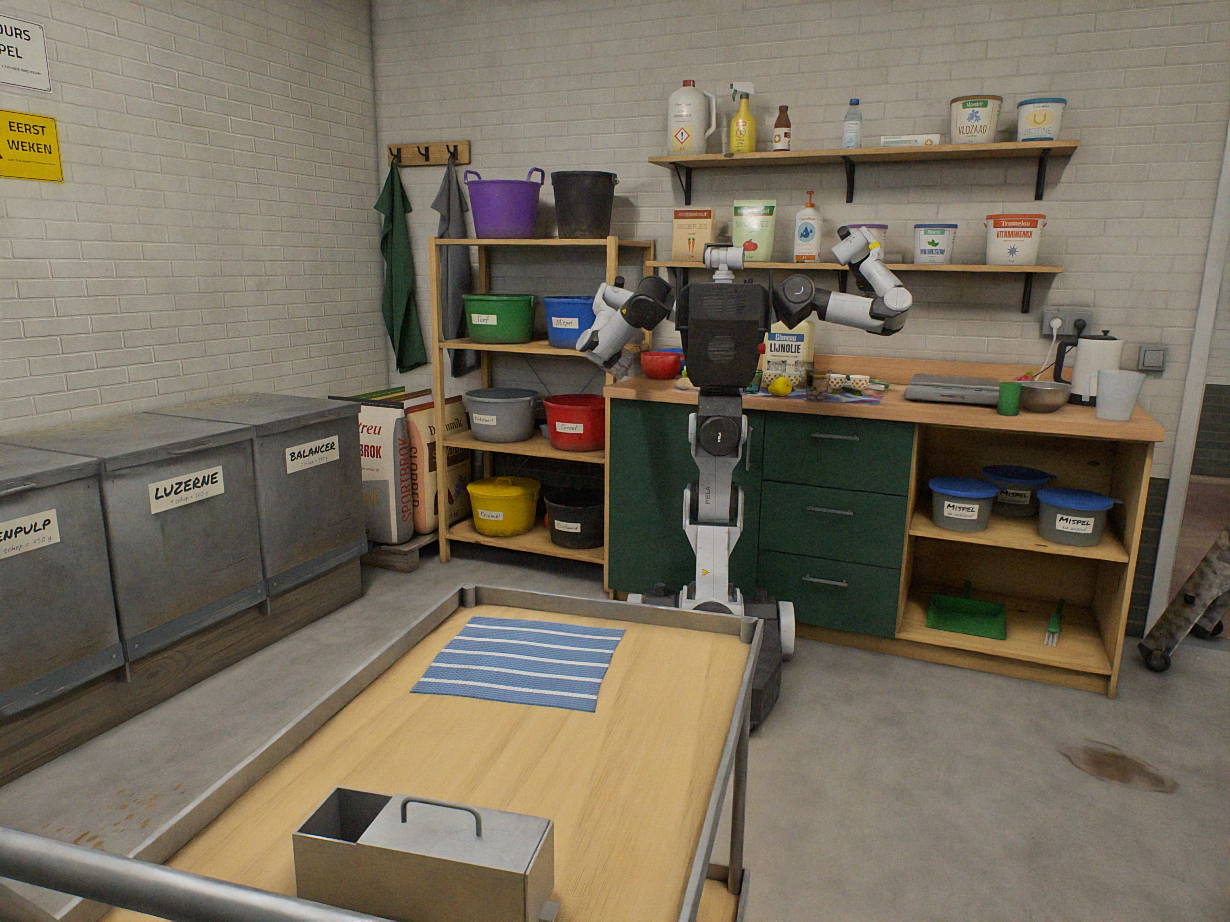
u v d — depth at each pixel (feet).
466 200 12.753
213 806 3.126
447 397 13.626
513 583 11.736
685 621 4.811
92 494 7.447
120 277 9.477
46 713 7.394
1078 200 9.595
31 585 7.032
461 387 13.478
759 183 10.973
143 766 7.416
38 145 8.515
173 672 8.574
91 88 8.963
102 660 7.684
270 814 3.170
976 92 9.781
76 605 7.413
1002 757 7.718
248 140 10.906
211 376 10.743
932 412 8.735
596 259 12.102
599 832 3.093
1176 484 9.738
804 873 6.215
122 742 7.778
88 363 9.235
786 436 9.539
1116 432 8.099
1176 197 9.223
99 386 9.377
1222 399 17.986
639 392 10.011
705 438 7.714
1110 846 6.547
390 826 2.702
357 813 2.921
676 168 10.848
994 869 6.281
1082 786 7.301
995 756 7.733
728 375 7.801
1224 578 8.858
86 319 9.165
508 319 11.555
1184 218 9.233
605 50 11.430
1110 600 9.231
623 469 10.452
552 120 11.940
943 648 9.473
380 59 12.853
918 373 10.603
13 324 8.477
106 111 9.138
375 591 11.390
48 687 7.244
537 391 12.934
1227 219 9.051
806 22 10.356
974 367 10.328
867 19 10.080
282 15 11.212
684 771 3.472
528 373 12.933
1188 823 6.831
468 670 4.298
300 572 9.907
